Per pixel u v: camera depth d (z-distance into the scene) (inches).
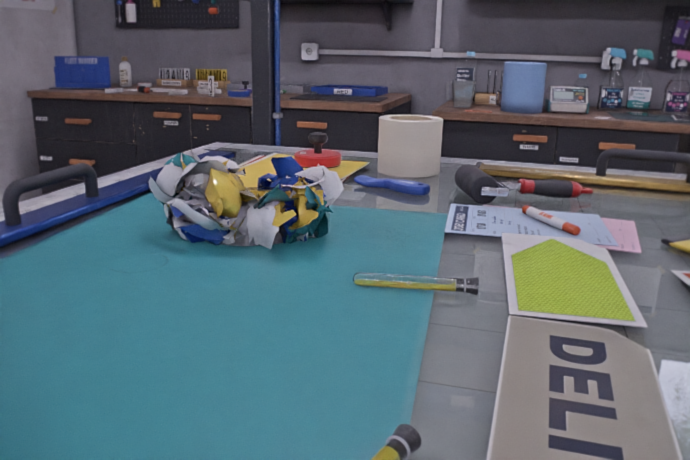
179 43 135.06
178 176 28.02
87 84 121.11
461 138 98.77
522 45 115.78
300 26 126.58
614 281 23.57
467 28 117.69
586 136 93.39
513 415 14.65
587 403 15.09
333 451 13.70
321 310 21.09
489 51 117.73
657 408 14.90
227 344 18.54
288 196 26.29
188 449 13.64
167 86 132.25
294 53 128.50
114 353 17.82
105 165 116.96
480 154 98.62
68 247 26.98
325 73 127.84
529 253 26.31
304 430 14.44
